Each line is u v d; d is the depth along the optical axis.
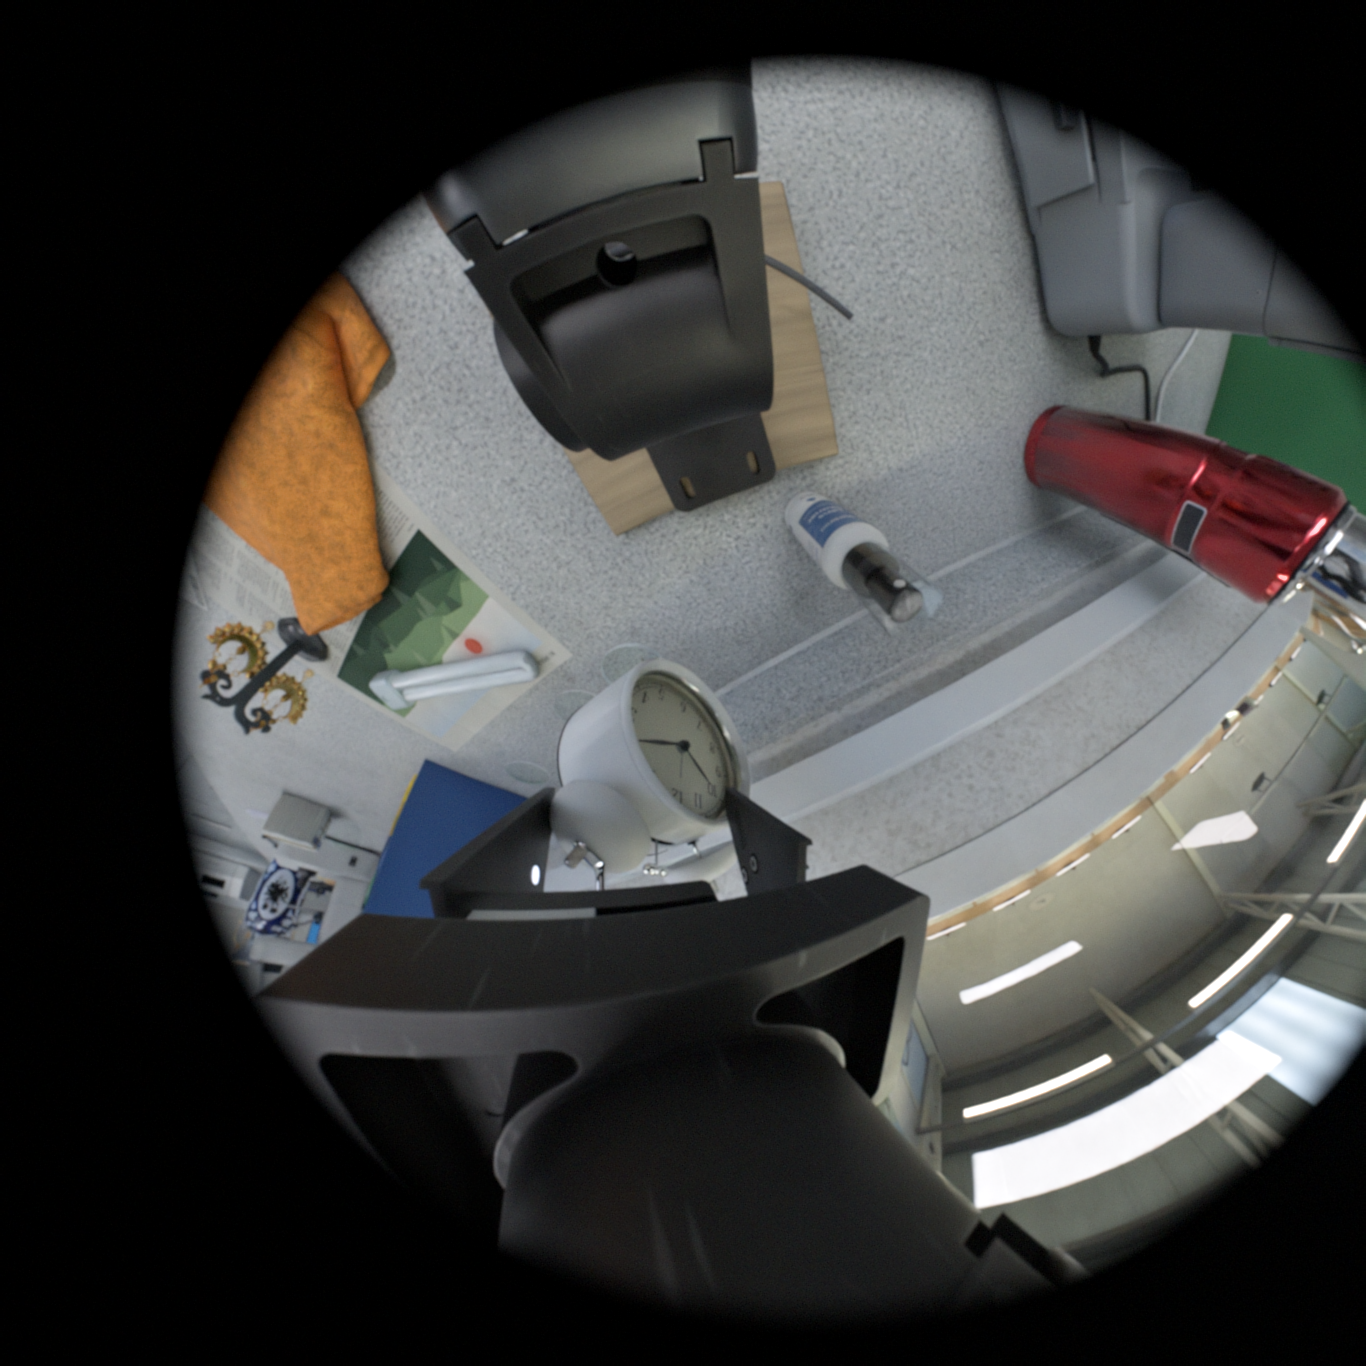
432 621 0.149
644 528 0.186
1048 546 0.268
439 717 0.209
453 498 0.106
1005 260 0.080
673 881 0.113
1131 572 0.226
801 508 0.184
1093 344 0.109
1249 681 0.124
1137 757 0.154
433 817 0.215
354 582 0.079
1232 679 0.133
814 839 0.228
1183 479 0.099
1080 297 0.077
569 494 0.146
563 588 0.192
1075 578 0.247
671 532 0.197
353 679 0.127
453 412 0.074
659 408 0.053
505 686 0.226
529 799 0.072
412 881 0.157
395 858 0.151
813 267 0.085
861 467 0.201
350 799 0.199
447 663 0.174
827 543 0.145
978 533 0.278
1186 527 0.113
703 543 0.212
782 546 0.236
